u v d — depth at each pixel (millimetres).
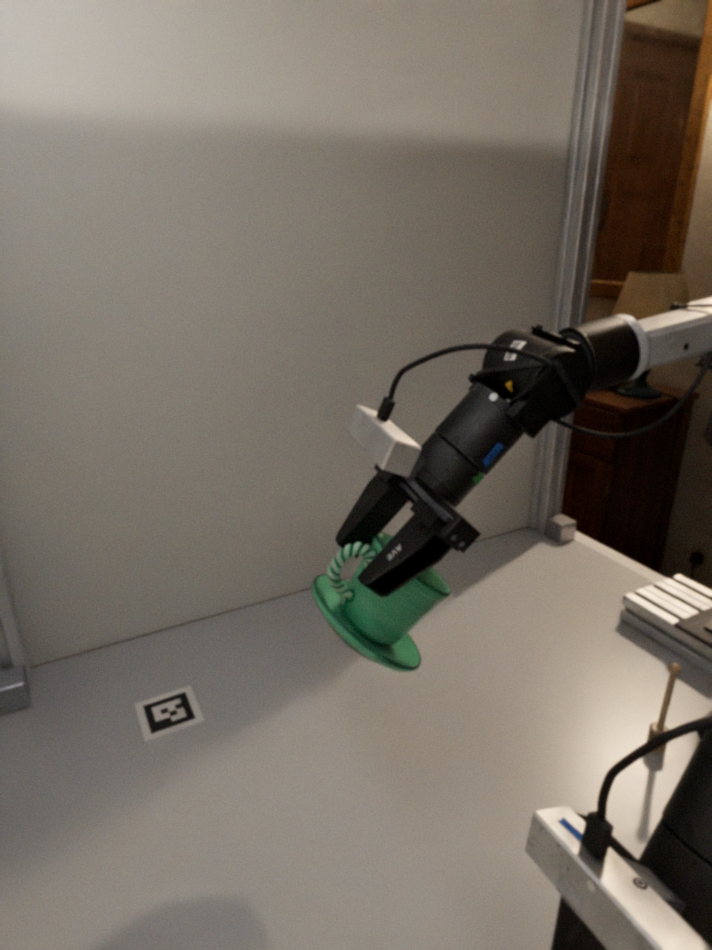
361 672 780
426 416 963
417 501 491
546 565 1025
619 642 832
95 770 642
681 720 700
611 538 1768
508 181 894
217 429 809
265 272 771
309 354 836
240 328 780
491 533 1118
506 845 560
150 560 825
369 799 606
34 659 794
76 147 637
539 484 1113
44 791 618
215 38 664
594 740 673
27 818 590
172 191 693
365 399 900
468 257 904
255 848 559
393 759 652
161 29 639
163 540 824
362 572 501
